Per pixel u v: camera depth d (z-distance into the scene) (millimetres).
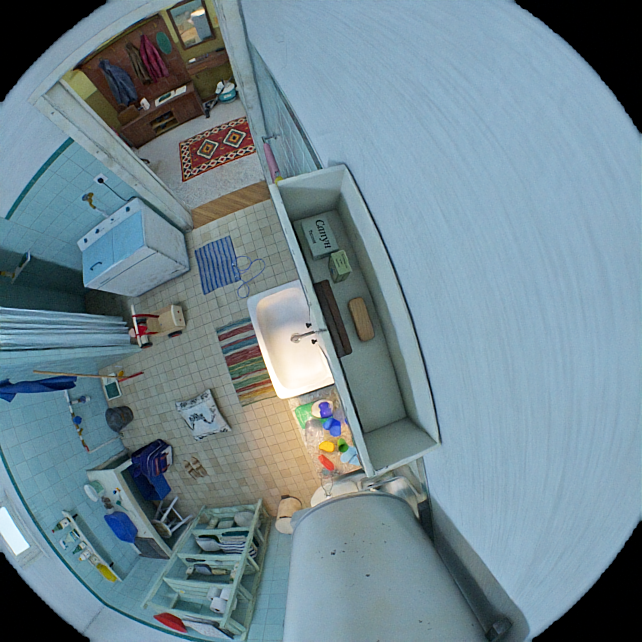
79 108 465
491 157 110
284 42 295
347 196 424
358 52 156
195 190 2189
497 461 200
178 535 1848
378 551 358
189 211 2109
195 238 2175
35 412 1074
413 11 57
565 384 103
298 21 190
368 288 525
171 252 1774
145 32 667
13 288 1033
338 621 196
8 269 869
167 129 2166
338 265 442
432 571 281
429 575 268
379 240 368
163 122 2014
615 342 57
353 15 106
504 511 178
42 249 1073
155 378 2143
